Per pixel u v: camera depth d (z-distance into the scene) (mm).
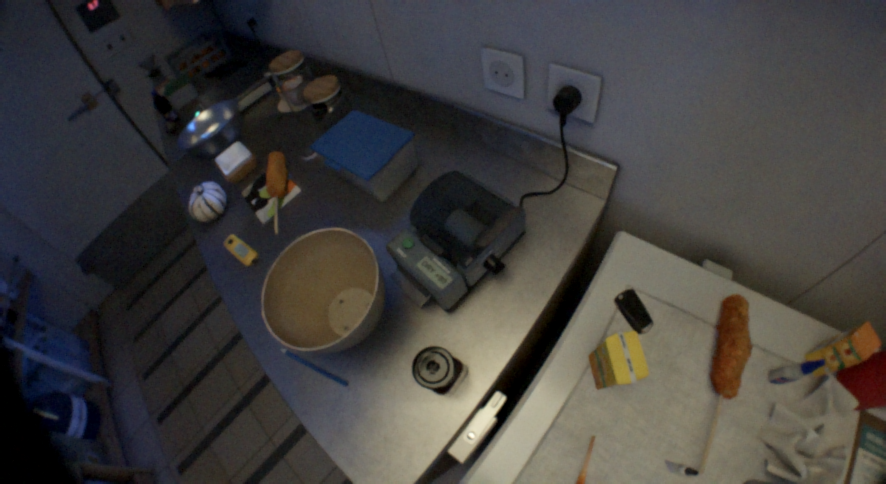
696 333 387
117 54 1125
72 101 944
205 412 944
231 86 992
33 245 876
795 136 292
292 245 425
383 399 369
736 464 247
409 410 358
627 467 282
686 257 542
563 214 561
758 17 251
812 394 259
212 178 735
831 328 327
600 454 300
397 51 686
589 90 449
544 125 566
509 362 398
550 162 599
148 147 1398
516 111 586
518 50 491
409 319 453
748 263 448
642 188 513
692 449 278
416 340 429
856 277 306
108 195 1235
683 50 332
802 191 319
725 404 306
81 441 560
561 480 284
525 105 562
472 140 711
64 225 1012
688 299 427
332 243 460
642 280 463
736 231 431
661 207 510
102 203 1209
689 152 412
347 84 925
